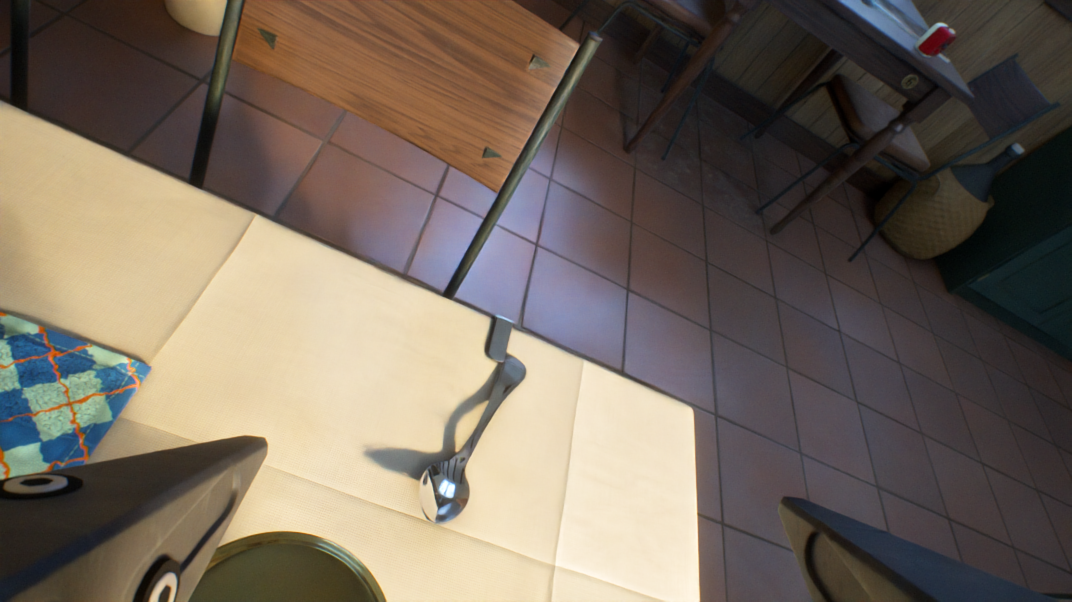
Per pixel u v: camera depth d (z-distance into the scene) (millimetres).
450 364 403
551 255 1670
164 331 328
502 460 381
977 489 2036
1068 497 2305
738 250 2160
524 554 354
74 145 363
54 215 334
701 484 1467
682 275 1913
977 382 2480
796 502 97
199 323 339
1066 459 2475
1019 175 2765
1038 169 2693
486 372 413
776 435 1699
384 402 365
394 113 677
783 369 1889
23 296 305
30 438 271
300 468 322
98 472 71
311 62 642
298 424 334
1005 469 2195
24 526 55
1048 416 2622
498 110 663
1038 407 2626
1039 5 2339
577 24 2562
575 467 404
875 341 2264
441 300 429
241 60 634
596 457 417
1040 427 2526
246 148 1380
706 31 1951
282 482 314
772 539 1477
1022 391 2639
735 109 2812
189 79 1413
